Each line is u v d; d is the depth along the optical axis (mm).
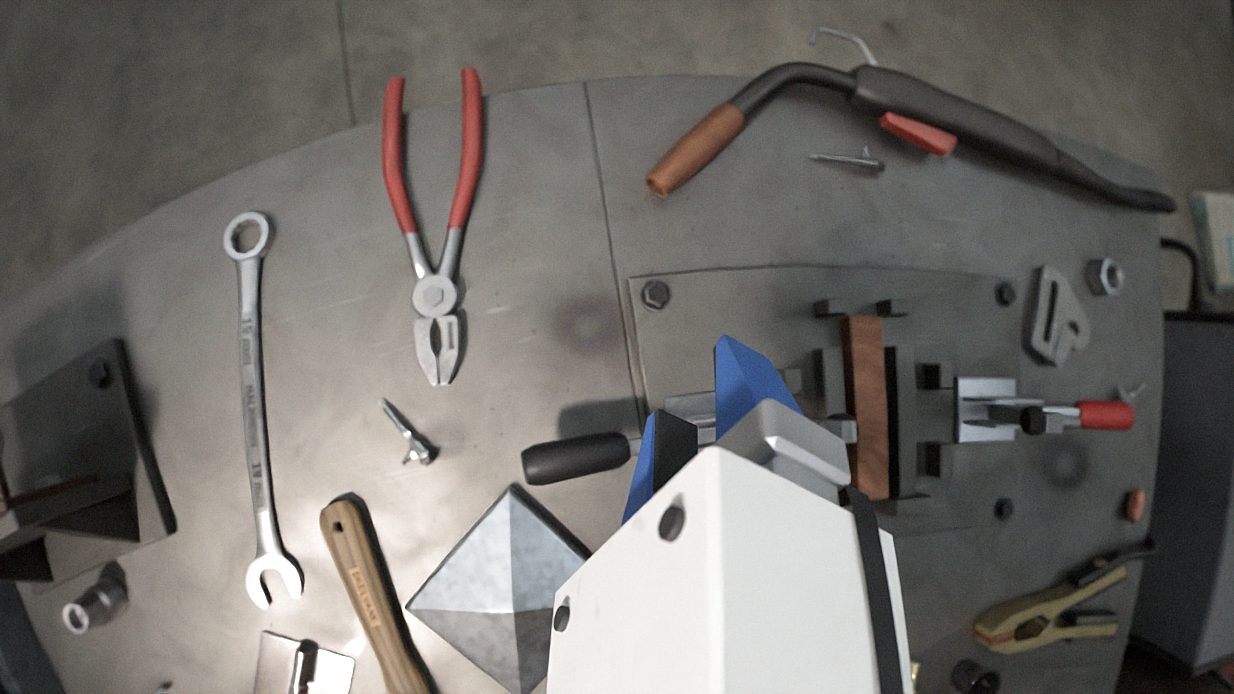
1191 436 462
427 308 268
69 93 448
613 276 285
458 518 339
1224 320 357
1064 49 688
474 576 341
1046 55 705
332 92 653
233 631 342
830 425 244
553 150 242
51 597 296
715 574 78
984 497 379
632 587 99
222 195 212
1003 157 249
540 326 293
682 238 279
